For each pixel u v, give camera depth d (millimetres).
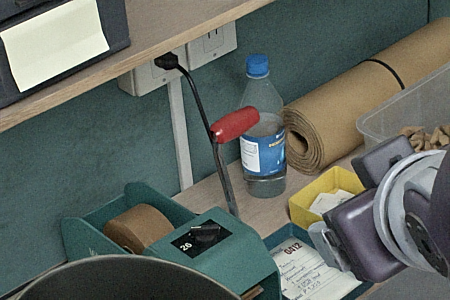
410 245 547
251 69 1380
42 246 1387
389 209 561
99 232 1244
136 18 1102
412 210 509
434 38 1617
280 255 1373
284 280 1332
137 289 953
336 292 1305
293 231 1404
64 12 967
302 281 1327
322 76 1650
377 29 1699
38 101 978
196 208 1479
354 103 1501
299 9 1551
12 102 966
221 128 1146
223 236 1160
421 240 515
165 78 1357
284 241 1396
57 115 1318
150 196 1323
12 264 1364
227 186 1186
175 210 1287
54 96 988
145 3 1130
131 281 949
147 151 1451
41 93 987
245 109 1170
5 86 953
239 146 1580
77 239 1300
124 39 1034
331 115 1476
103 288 953
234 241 1152
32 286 916
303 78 1620
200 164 1536
